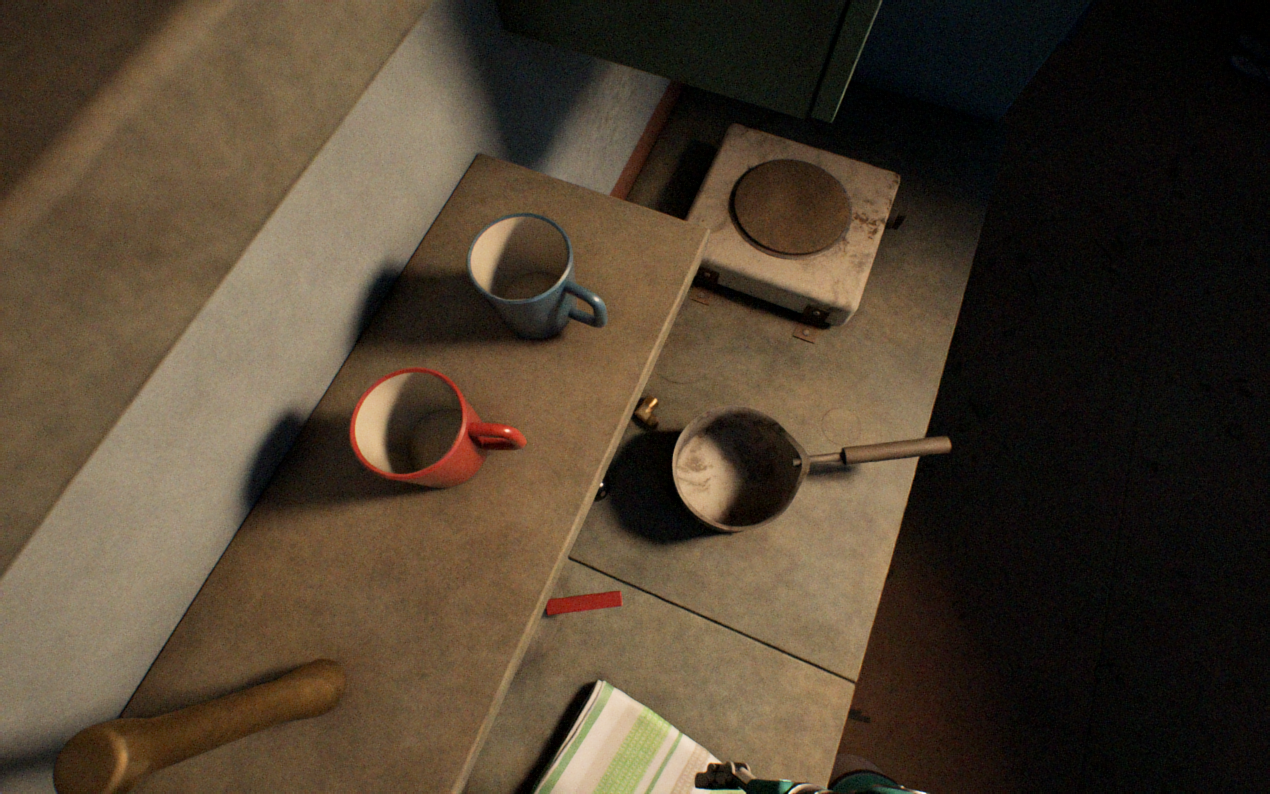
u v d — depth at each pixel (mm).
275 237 305
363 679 331
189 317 78
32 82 61
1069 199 1880
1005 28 800
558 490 365
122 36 63
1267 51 2062
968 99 914
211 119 71
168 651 338
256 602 346
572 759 625
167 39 64
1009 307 1755
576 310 384
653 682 668
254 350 320
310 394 379
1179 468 1583
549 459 372
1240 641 1437
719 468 746
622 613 694
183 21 65
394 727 323
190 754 222
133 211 66
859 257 763
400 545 356
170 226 71
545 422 380
